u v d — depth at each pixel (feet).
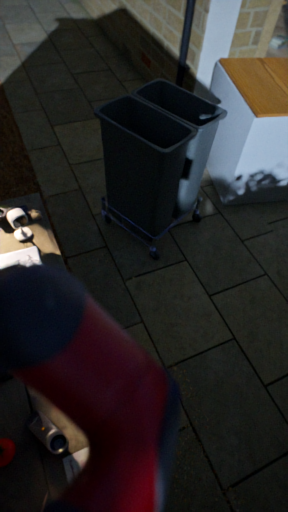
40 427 2.607
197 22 8.479
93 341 0.826
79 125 10.181
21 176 8.623
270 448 5.300
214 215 8.321
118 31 13.163
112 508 0.683
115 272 7.079
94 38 14.061
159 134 6.041
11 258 3.615
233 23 8.519
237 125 7.282
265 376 5.991
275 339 6.441
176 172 5.843
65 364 0.791
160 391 0.871
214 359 6.113
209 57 8.977
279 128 6.874
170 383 0.918
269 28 9.054
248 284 7.164
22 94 10.980
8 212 3.561
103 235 7.656
